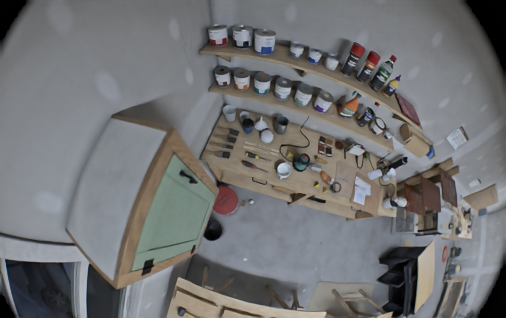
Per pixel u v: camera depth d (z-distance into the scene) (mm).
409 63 413
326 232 1842
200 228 815
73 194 281
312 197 1803
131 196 289
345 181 1168
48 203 182
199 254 1756
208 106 1118
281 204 1995
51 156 188
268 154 1260
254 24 645
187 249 662
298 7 477
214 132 1337
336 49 618
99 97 306
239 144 1292
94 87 273
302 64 649
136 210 279
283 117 1249
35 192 136
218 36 644
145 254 326
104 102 333
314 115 920
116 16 202
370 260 1628
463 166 528
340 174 1191
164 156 341
